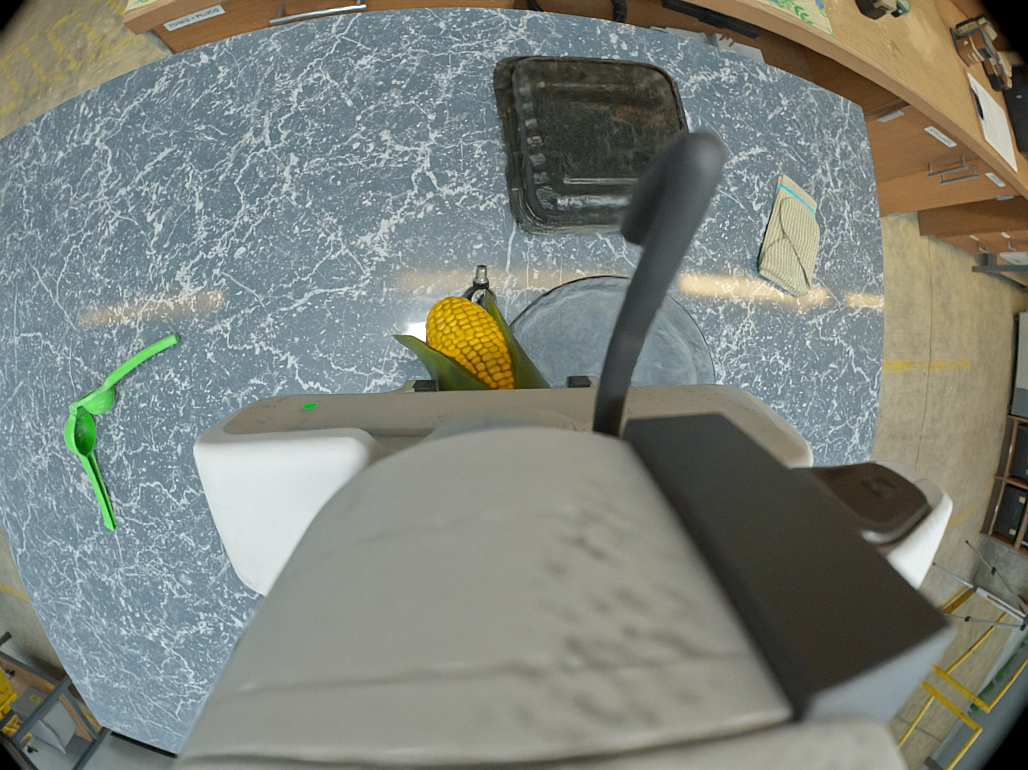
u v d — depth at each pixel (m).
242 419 0.122
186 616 0.474
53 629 0.447
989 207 0.992
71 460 0.419
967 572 2.091
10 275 0.359
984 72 0.456
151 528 0.450
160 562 0.458
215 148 0.392
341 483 0.093
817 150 0.473
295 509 0.095
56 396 0.403
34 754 0.992
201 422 0.440
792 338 0.509
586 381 0.199
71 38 0.861
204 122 0.383
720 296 0.488
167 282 0.410
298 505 0.095
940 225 1.324
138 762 1.365
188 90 0.370
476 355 0.201
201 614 0.476
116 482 0.434
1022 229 0.837
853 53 0.418
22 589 1.221
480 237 0.448
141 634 0.470
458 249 0.447
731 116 0.454
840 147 0.477
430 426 0.127
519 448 0.052
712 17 0.683
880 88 0.564
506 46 0.413
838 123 0.470
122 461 0.432
